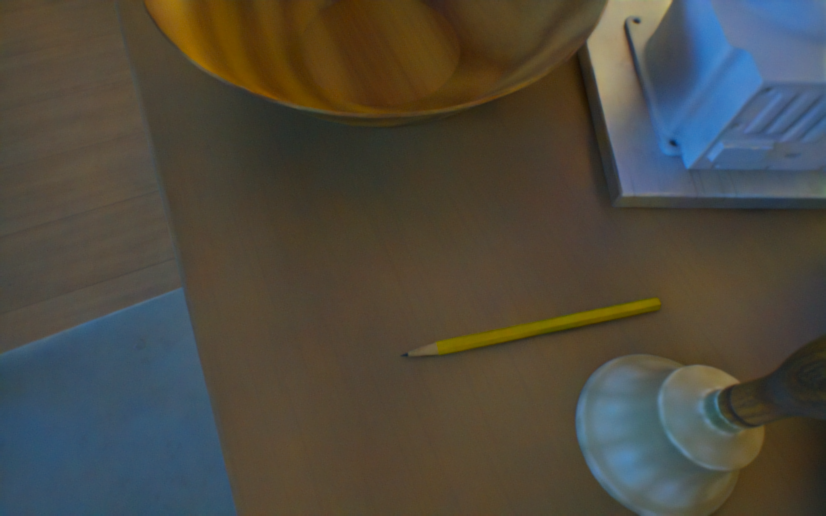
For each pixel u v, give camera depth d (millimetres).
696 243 319
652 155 329
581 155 347
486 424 265
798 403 163
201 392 548
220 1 342
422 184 332
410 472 253
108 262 1107
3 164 1213
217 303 290
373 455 256
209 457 519
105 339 571
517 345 285
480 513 246
